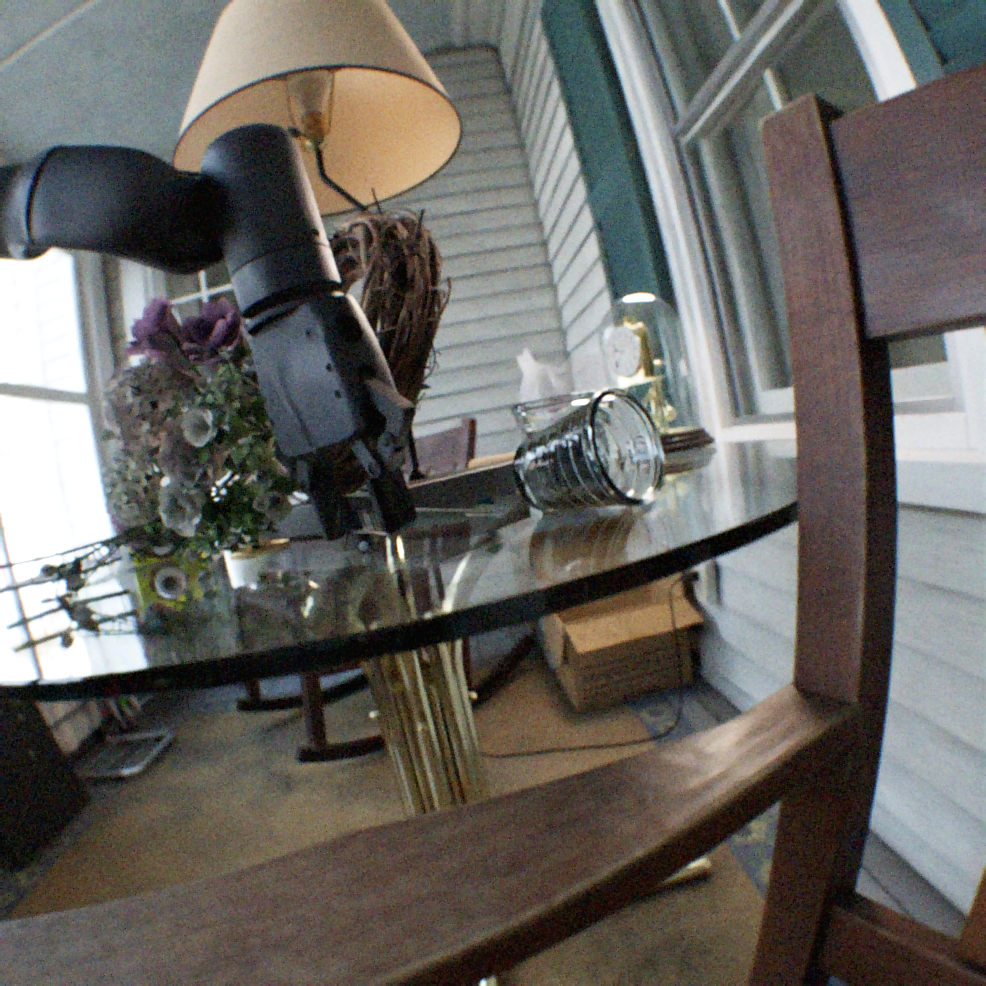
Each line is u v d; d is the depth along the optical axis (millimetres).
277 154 347
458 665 793
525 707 1730
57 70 1397
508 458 876
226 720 1979
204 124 650
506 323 2613
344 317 378
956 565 633
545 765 1377
